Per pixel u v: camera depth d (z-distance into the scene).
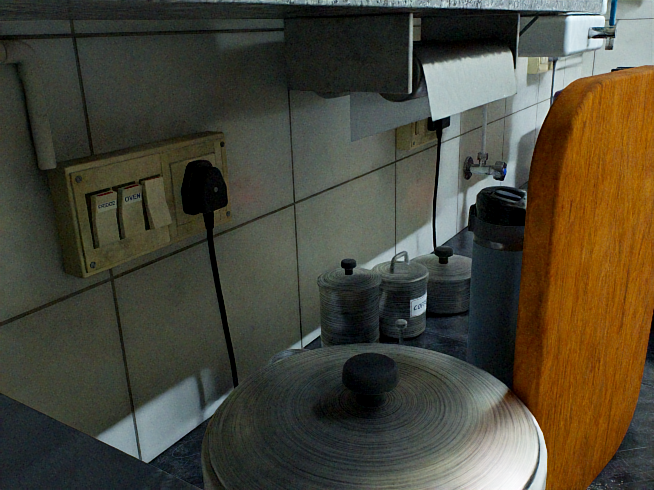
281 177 0.798
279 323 0.845
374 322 0.758
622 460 0.655
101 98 0.554
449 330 0.947
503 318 0.718
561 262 0.445
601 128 0.442
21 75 0.480
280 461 0.393
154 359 0.657
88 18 0.478
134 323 0.626
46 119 0.497
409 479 0.372
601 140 0.447
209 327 0.724
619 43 2.112
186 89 0.637
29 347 0.531
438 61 0.663
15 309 0.515
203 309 0.711
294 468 0.386
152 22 0.588
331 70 0.651
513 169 1.679
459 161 1.327
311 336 0.921
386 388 0.420
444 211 1.297
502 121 1.534
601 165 0.457
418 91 0.645
